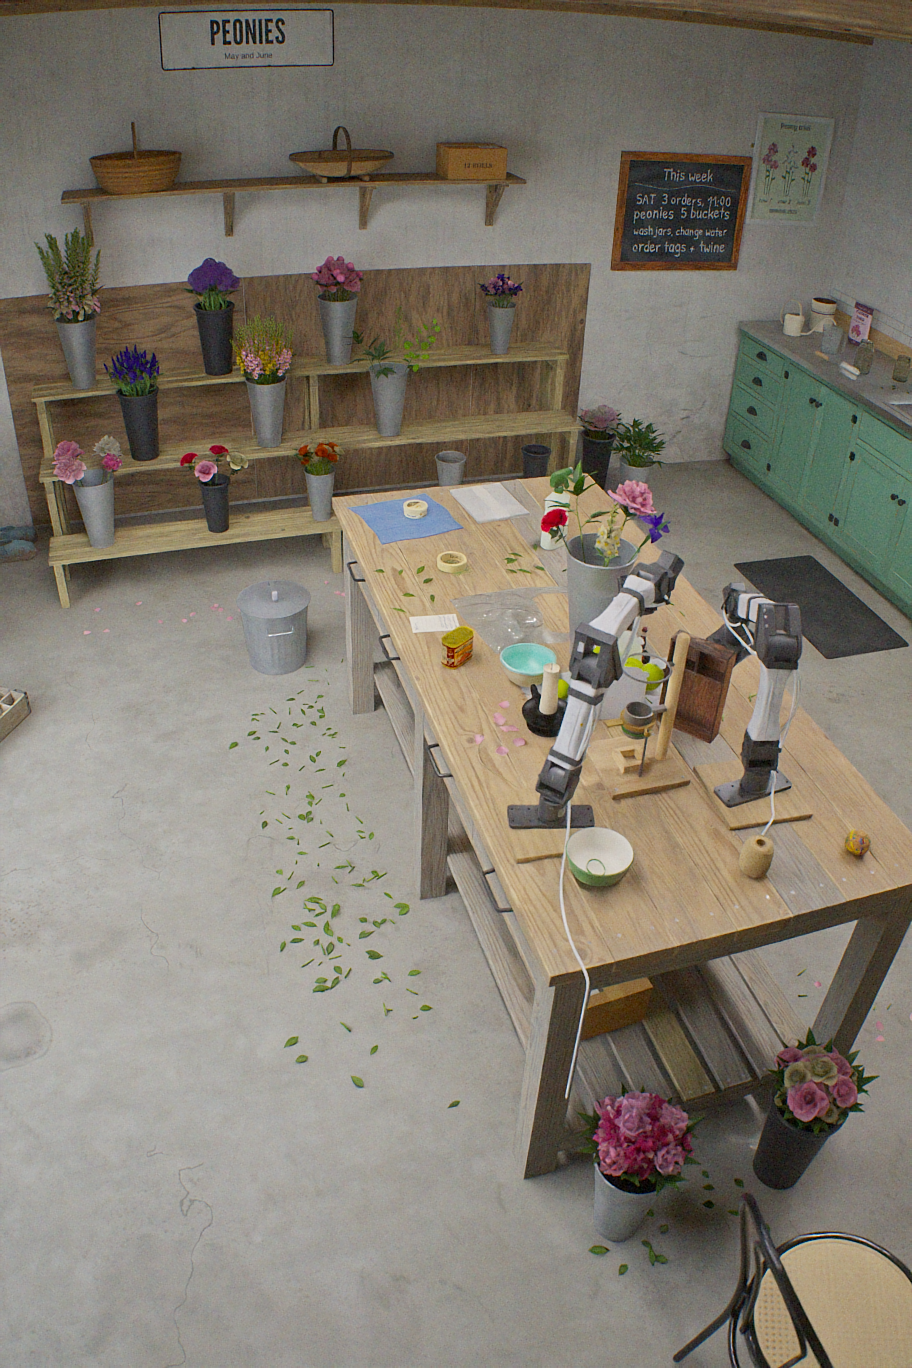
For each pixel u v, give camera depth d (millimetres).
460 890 3188
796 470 5595
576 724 2256
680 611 3154
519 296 5417
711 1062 2694
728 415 6174
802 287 5861
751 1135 2705
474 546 3450
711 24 4778
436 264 5194
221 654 4476
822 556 5422
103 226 4608
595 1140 2278
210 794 3753
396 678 4067
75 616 4687
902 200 5127
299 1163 2609
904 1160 2631
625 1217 2339
